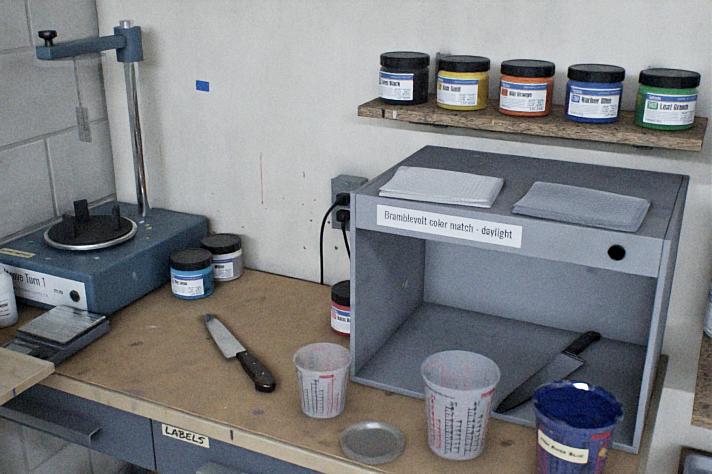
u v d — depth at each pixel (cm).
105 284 162.6
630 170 143.0
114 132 202.2
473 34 153.6
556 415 109.9
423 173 135.1
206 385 141.8
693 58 138.1
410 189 128.9
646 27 139.8
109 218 183.7
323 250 185.7
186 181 197.0
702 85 138.9
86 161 196.8
